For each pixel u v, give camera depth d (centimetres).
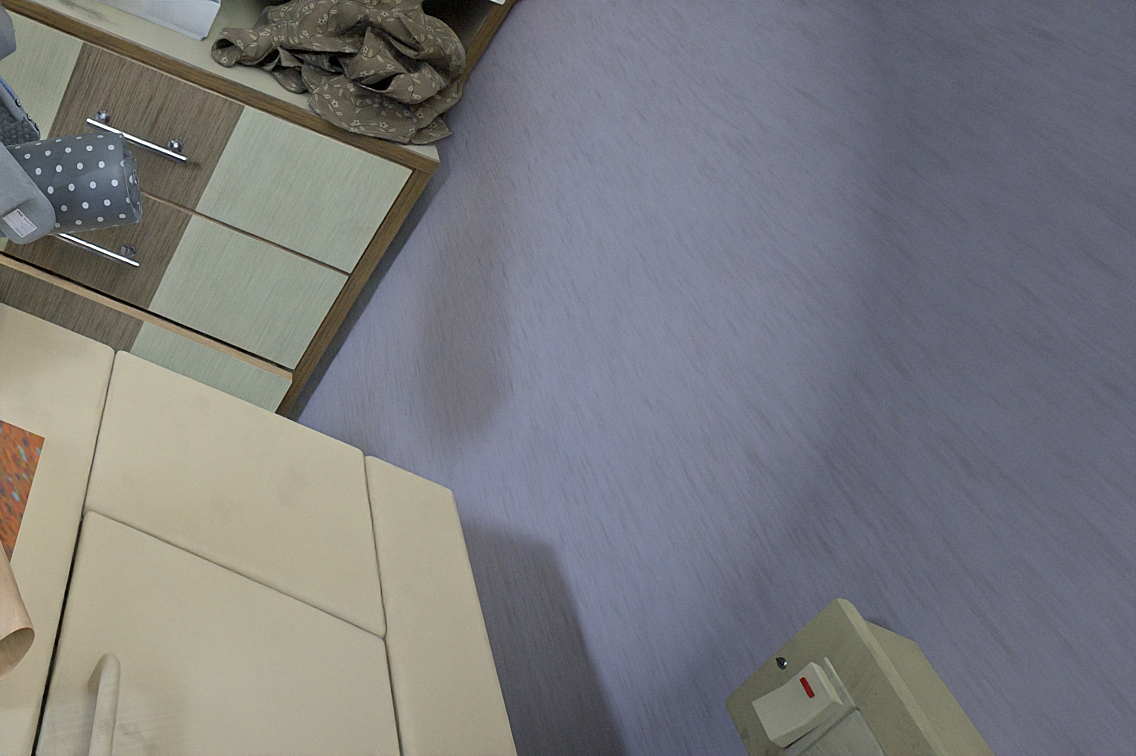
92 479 58.2
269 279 132.5
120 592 52.8
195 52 125.7
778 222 69.5
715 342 70.5
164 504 58.4
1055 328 51.4
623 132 91.3
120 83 124.2
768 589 60.0
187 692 49.7
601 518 74.8
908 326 58.0
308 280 131.6
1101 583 46.2
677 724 62.8
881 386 58.1
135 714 47.9
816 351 62.8
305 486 63.6
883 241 61.6
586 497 77.1
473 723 54.0
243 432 65.7
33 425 59.9
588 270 87.8
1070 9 57.5
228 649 52.3
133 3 128.2
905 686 48.3
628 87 93.6
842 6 72.6
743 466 64.6
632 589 69.6
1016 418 51.4
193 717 48.8
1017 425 51.2
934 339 56.4
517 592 81.1
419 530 64.0
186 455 62.2
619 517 73.1
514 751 53.7
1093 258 51.2
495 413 93.4
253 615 54.5
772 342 66.0
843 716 49.7
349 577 58.8
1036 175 55.2
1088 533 47.2
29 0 121.9
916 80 64.3
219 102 123.1
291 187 126.3
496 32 129.1
